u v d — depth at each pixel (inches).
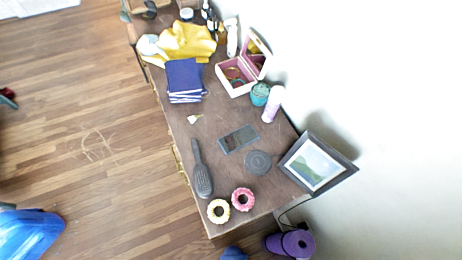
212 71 38.42
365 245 27.66
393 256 23.78
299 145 24.96
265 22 31.21
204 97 35.73
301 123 31.63
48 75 83.82
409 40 15.17
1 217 43.92
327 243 37.08
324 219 35.16
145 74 77.17
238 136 31.79
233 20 33.94
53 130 72.18
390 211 22.00
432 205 17.74
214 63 39.34
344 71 21.27
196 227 57.57
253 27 34.94
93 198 61.48
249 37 34.15
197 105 34.98
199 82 33.15
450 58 13.45
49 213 56.03
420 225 19.39
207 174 28.73
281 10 26.96
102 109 75.96
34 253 49.54
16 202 61.22
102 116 74.57
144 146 68.99
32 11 101.03
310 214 39.30
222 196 28.12
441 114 14.93
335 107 24.11
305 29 24.23
